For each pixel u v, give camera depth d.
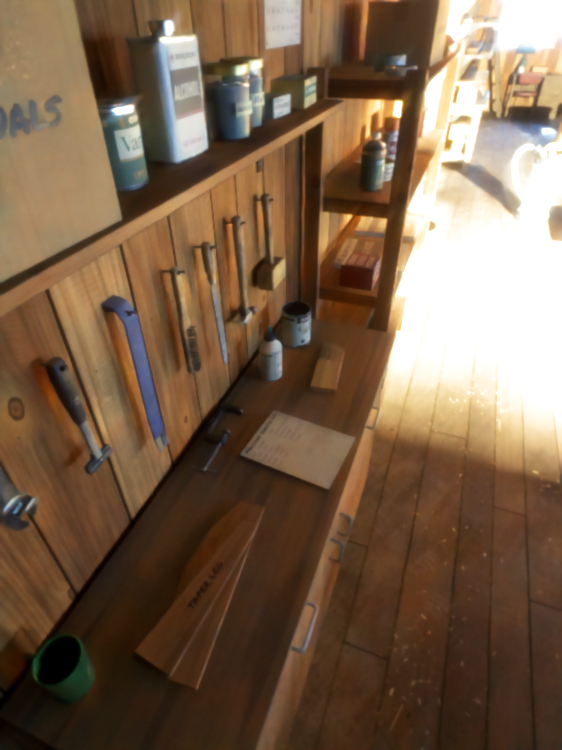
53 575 0.883
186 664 0.851
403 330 3.092
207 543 1.045
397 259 1.739
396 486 2.228
